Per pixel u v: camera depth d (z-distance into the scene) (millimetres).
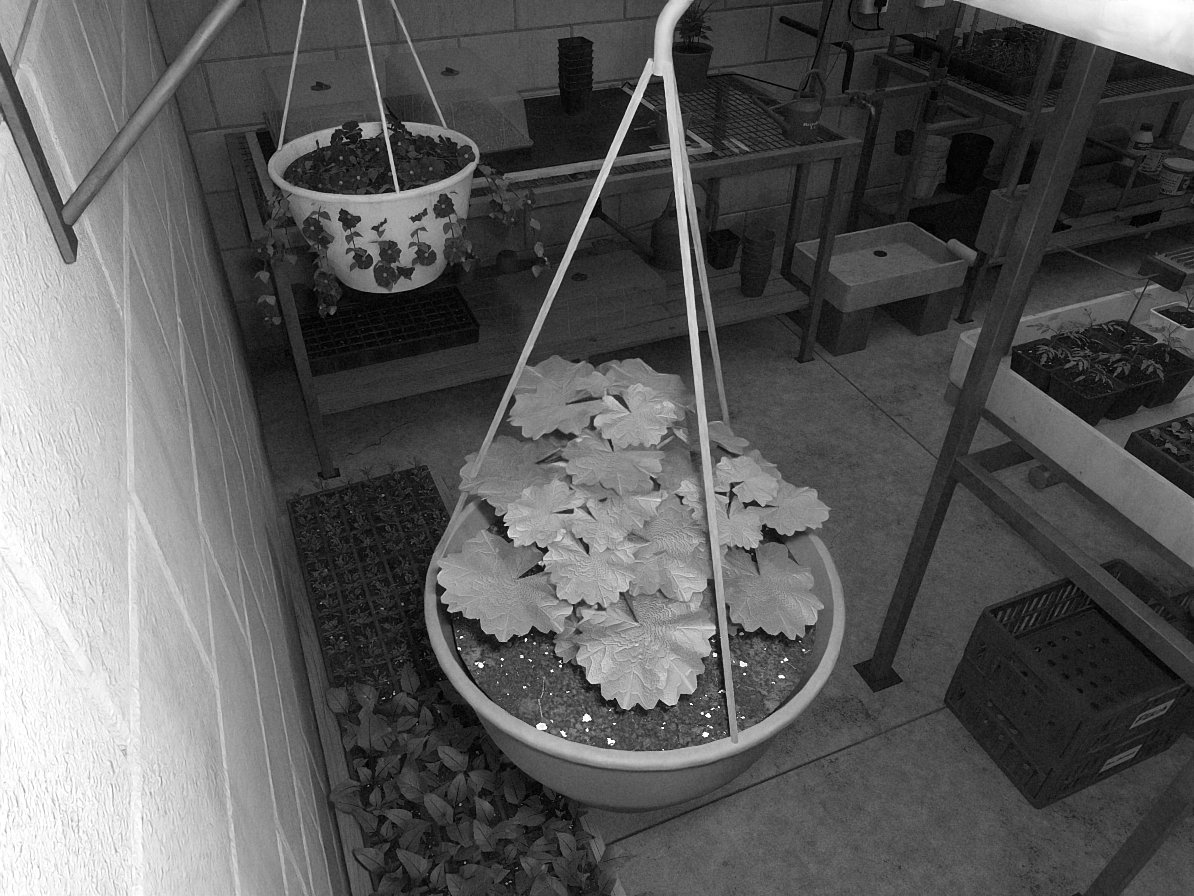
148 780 409
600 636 465
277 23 2658
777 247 3926
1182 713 1841
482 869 1086
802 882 1741
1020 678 1800
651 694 450
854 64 3527
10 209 427
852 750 1969
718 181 3497
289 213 2252
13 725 272
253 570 1209
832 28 2810
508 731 481
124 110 1101
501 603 458
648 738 495
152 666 474
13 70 538
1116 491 1415
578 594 445
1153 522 1366
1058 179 1333
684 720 506
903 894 1723
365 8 2726
